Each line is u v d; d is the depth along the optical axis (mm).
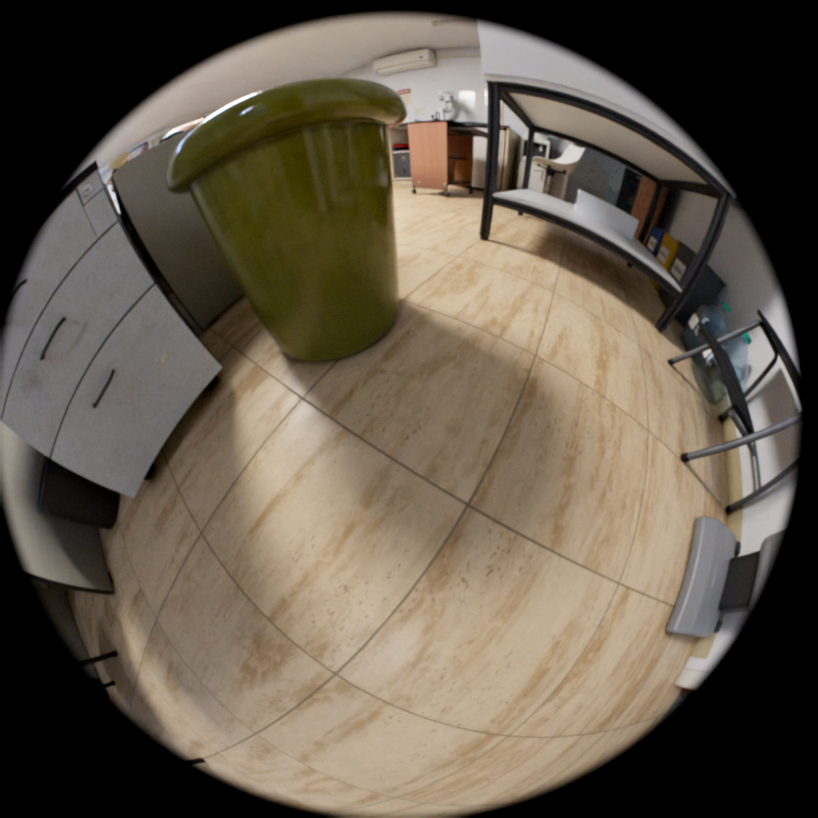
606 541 256
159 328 253
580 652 162
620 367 423
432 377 437
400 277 626
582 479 316
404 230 864
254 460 382
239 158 101
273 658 204
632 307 567
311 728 118
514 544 286
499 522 306
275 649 214
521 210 569
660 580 173
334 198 199
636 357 438
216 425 427
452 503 327
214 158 83
